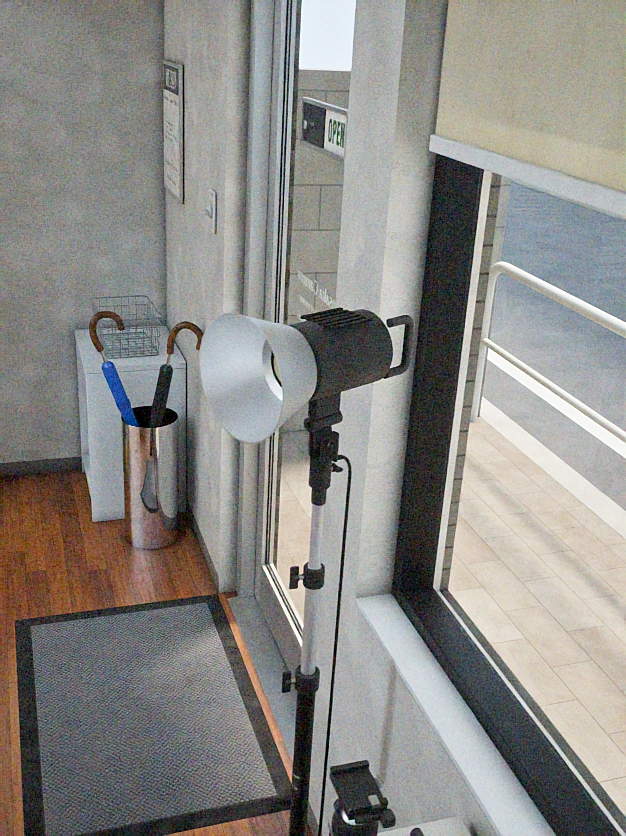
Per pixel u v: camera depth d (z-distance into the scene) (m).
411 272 1.585
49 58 3.287
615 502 4.166
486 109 1.310
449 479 1.779
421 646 1.689
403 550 1.768
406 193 1.527
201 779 2.374
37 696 2.626
